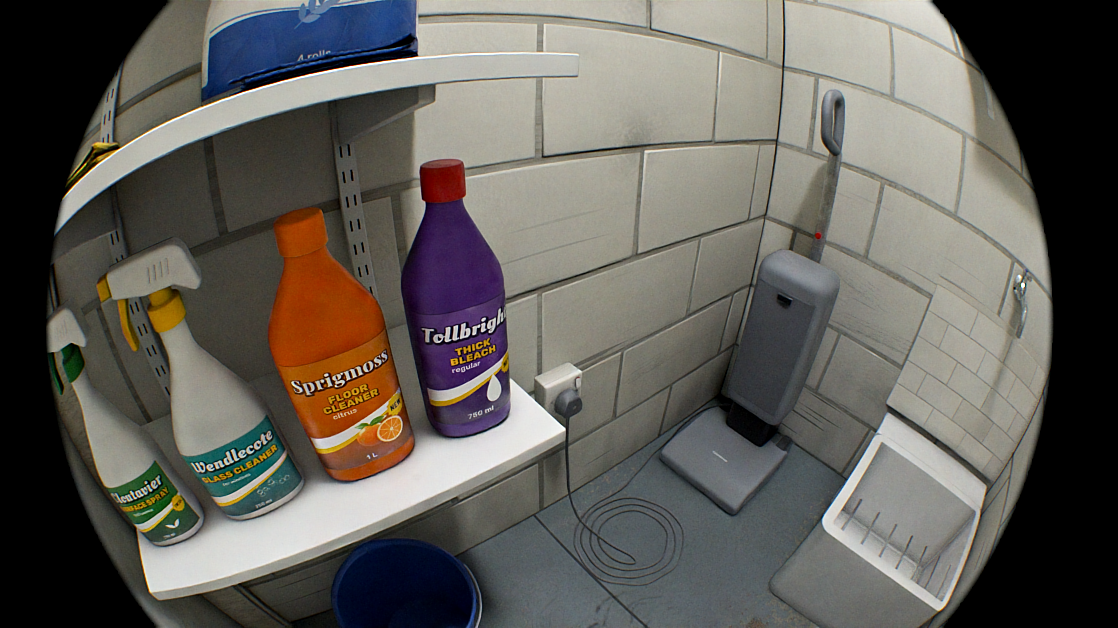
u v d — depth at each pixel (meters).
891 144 0.757
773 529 1.032
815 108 0.897
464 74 0.227
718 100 0.820
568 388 0.870
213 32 0.210
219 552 0.280
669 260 0.959
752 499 1.131
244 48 0.232
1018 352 0.540
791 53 0.871
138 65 0.213
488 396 0.424
